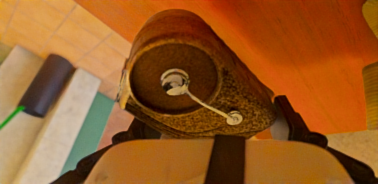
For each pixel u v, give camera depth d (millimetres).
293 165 81
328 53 184
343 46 175
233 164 81
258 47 195
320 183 74
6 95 1633
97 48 1595
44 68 1680
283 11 160
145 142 100
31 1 1315
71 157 1894
